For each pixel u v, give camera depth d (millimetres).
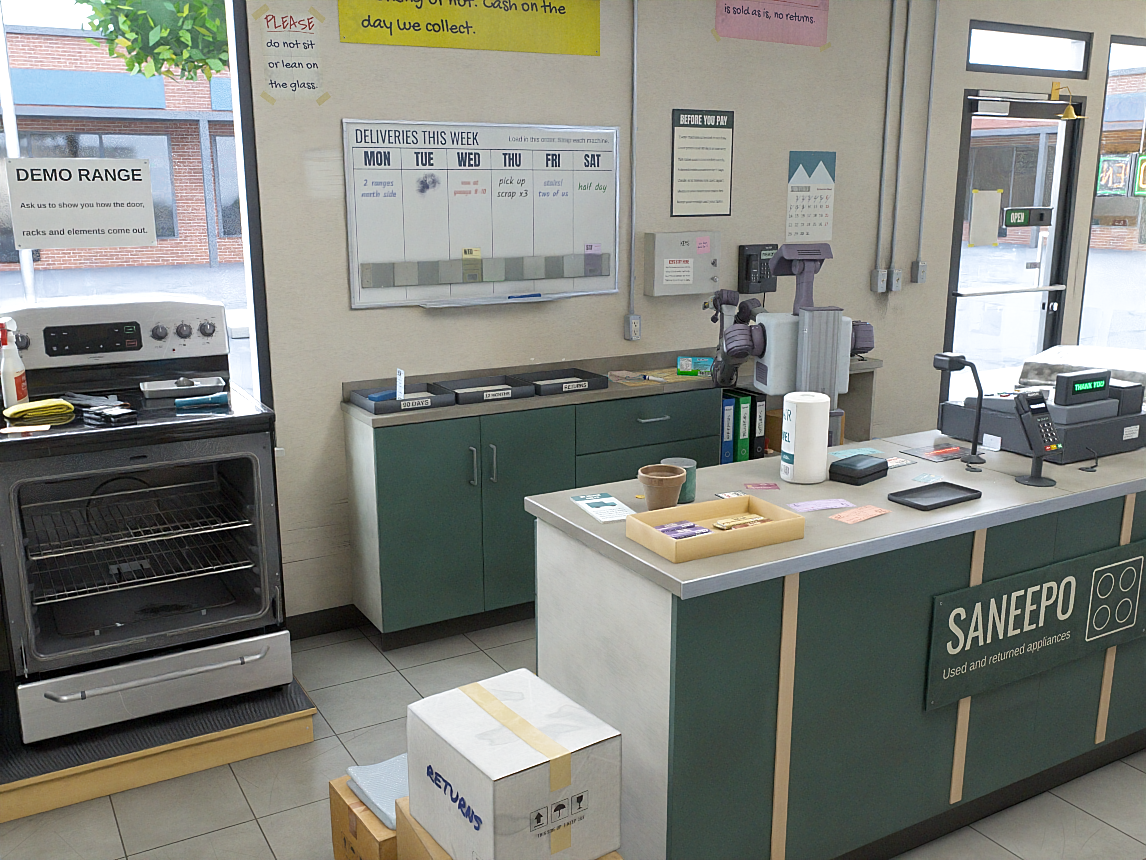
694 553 2199
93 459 2914
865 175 4984
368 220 3819
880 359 5277
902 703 2567
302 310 3777
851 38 4777
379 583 3792
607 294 4402
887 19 4860
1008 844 2770
